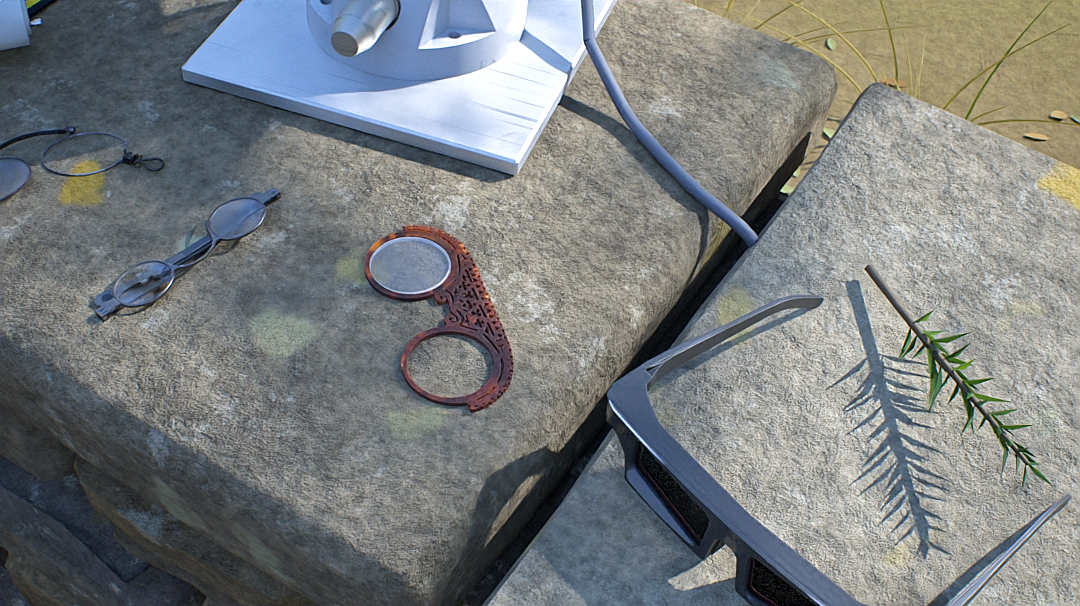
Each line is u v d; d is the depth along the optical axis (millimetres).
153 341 630
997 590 575
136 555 763
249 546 606
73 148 716
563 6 818
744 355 655
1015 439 633
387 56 746
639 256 694
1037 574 582
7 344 625
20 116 730
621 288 678
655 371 598
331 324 647
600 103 776
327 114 739
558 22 806
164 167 711
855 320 677
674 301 715
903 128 786
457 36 757
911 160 766
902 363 660
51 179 698
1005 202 749
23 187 692
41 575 918
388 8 722
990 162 772
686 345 611
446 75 760
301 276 666
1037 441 633
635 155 747
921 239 722
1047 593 575
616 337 665
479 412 618
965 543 590
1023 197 754
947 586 574
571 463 673
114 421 606
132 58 771
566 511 586
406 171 723
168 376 616
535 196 718
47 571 870
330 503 578
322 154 727
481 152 722
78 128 727
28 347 622
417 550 566
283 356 631
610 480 599
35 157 709
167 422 599
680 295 722
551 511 675
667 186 732
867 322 677
